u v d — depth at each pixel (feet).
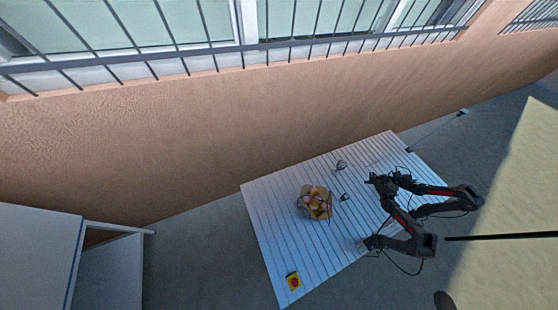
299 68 2.766
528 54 7.334
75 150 2.318
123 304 3.809
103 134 2.297
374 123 6.385
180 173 3.796
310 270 2.978
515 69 8.484
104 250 4.326
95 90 1.849
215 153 3.727
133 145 2.648
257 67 2.465
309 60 2.752
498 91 11.306
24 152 2.066
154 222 5.415
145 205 4.308
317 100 3.691
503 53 6.006
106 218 4.047
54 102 1.784
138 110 2.227
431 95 6.471
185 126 2.768
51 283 2.468
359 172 4.274
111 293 3.890
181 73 2.188
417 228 2.169
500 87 10.524
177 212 5.526
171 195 4.443
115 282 4.004
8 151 1.984
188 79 2.168
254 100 2.929
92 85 1.888
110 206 3.717
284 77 2.790
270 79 2.705
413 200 3.986
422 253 2.050
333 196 3.825
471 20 3.759
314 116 4.182
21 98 1.677
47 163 2.304
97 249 4.322
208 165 4.004
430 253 2.055
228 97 2.652
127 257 4.295
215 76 2.284
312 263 3.074
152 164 3.179
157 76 2.101
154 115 2.380
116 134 2.376
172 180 3.892
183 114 2.565
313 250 3.162
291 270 2.948
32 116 1.804
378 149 4.791
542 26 5.609
